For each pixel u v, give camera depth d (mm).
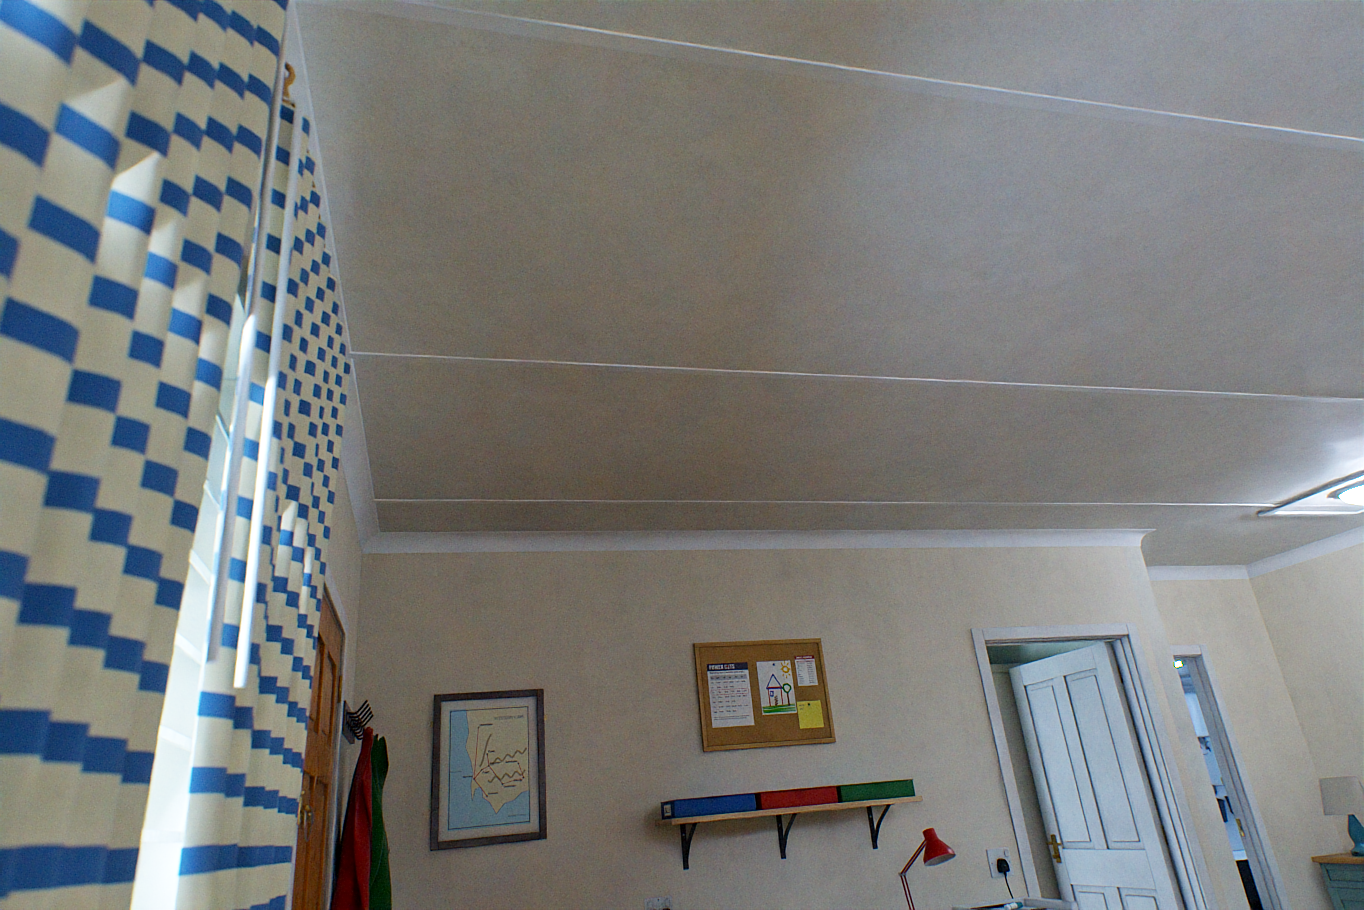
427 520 3832
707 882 3765
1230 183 2133
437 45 1561
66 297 528
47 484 542
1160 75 1785
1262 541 5525
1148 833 4570
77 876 600
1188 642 5846
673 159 1879
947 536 4718
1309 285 2622
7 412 484
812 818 3982
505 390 2781
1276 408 3496
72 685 568
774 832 3916
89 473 560
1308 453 4036
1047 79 1765
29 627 514
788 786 4010
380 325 2374
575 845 3691
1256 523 5107
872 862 3974
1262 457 4032
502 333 2466
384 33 1530
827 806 3728
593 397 2880
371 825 3077
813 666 4246
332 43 1540
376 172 1839
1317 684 5704
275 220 1130
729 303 2425
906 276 2379
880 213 2115
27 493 483
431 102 1679
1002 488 4121
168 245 708
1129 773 4696
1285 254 2451
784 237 2168
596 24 1549
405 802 3594
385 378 2644
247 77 902
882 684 4321
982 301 2536
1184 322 2764
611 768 3846
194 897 828
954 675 4438
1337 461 4180
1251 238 2362
